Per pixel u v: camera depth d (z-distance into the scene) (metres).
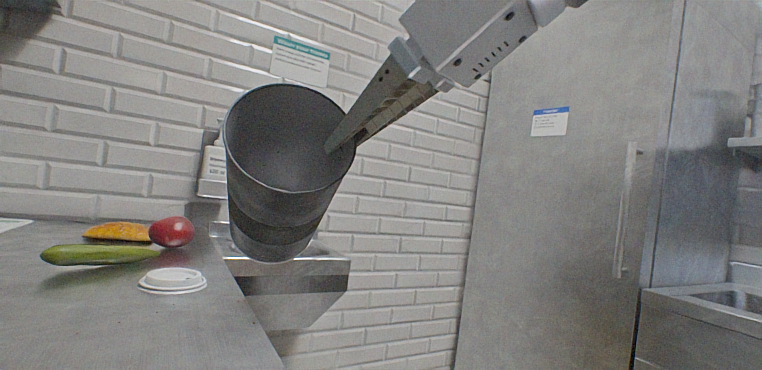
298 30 1.264
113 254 0.627
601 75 1.242
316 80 1.306
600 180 1.205
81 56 0.972
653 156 1.082
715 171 1.317
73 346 0.364
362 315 1.464
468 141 1.705
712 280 1.364
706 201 1.291
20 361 0.328
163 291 0.537
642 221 1.087
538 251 1.368
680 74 1.129
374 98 0.275
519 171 1.483
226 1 1.143
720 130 1.318
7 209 0.916
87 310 0.449
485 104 1.743
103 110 1.005
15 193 0.922
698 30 1.175
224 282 0.625
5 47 0.897
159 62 1.062
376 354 1.509
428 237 1.618
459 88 1.658
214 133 1.144
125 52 1.020
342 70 1.360
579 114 1.293
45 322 0.405
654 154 1.081
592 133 1.246
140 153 1.052
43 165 0.948
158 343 0.391
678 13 1.103
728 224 1.414
